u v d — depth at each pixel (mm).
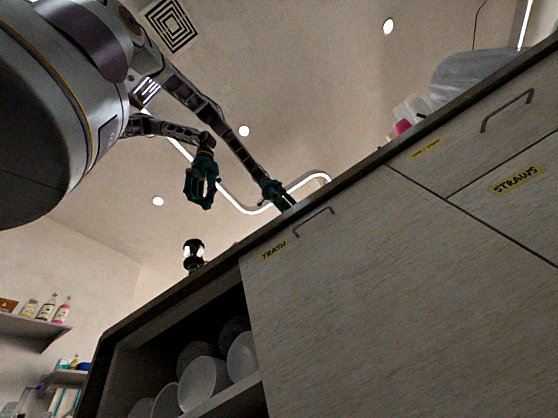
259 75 1998
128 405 550
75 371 1605
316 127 2480
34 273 1880
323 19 1894
